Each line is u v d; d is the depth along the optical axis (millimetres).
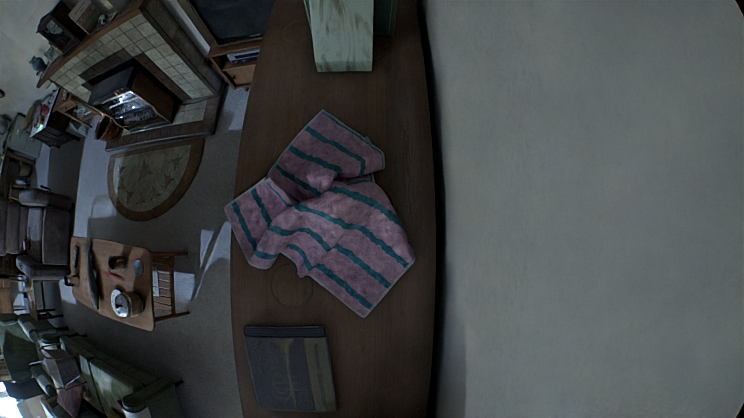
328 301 346
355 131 370
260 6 913
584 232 106
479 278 245
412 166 372
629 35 54
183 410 1316
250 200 361
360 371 331
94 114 1483
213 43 1169
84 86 1021
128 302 912
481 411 190
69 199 1456
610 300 81
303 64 398
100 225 1521
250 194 362
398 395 324
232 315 342
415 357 333
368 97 388
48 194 1161
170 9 862
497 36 181
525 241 167
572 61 100
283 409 320
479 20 208
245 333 328
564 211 124
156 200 1538
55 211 1252
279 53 403
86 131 1635
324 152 345
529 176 162
